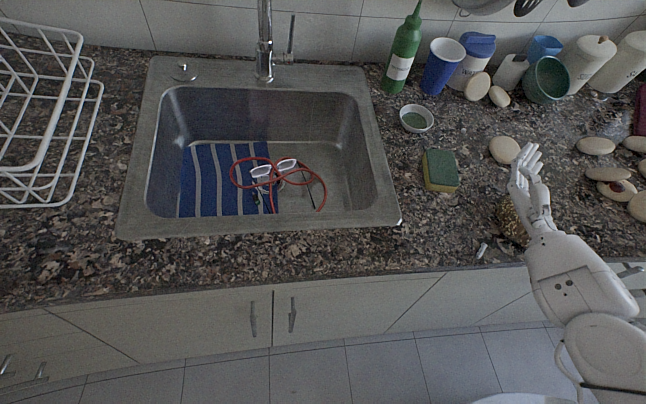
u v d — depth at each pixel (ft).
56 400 4.059
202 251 2.076
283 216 2.264
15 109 2.432
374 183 2.550
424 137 2.842
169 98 2.760
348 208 3.046
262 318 3.129
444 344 4.881
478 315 4.101
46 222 2.054
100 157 2.325
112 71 2.742
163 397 4.142
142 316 2.643
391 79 2.958
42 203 2.111
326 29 2.964
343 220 2.307
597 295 1.673
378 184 2.513
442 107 3.066
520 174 2.115
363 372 4.548
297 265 2.106
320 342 4.663
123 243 2.042
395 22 3.003
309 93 2.969
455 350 4.860
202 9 2.725
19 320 2.337
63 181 2.201
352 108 3.038
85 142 2.274
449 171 2.539
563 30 3.326
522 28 3.235
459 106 3.102
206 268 2.025
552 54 3.169
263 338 3.718
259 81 2.912
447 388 4.596
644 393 1.516
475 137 2.919
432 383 4.600
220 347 3.762
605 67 3.353
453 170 2.549
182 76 2.779
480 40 2.966
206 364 4.362
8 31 2.785
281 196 3.017
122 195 2.193
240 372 4.363
